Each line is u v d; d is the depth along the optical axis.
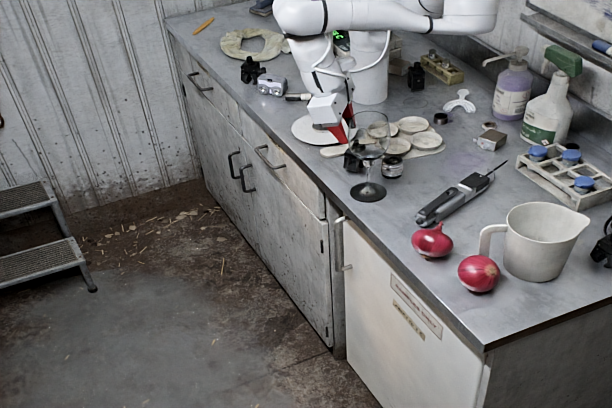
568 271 1.463
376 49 1.838
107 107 2.545
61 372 2.391
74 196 2.745
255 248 2.629
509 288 1.434
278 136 1.866
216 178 2.723
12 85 2.357
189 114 2.710
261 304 2.574
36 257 2.544
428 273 1.472
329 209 1.858
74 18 2.296
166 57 2.516
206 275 2.695
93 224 2.873
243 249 2.794
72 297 2.640
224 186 2.663
